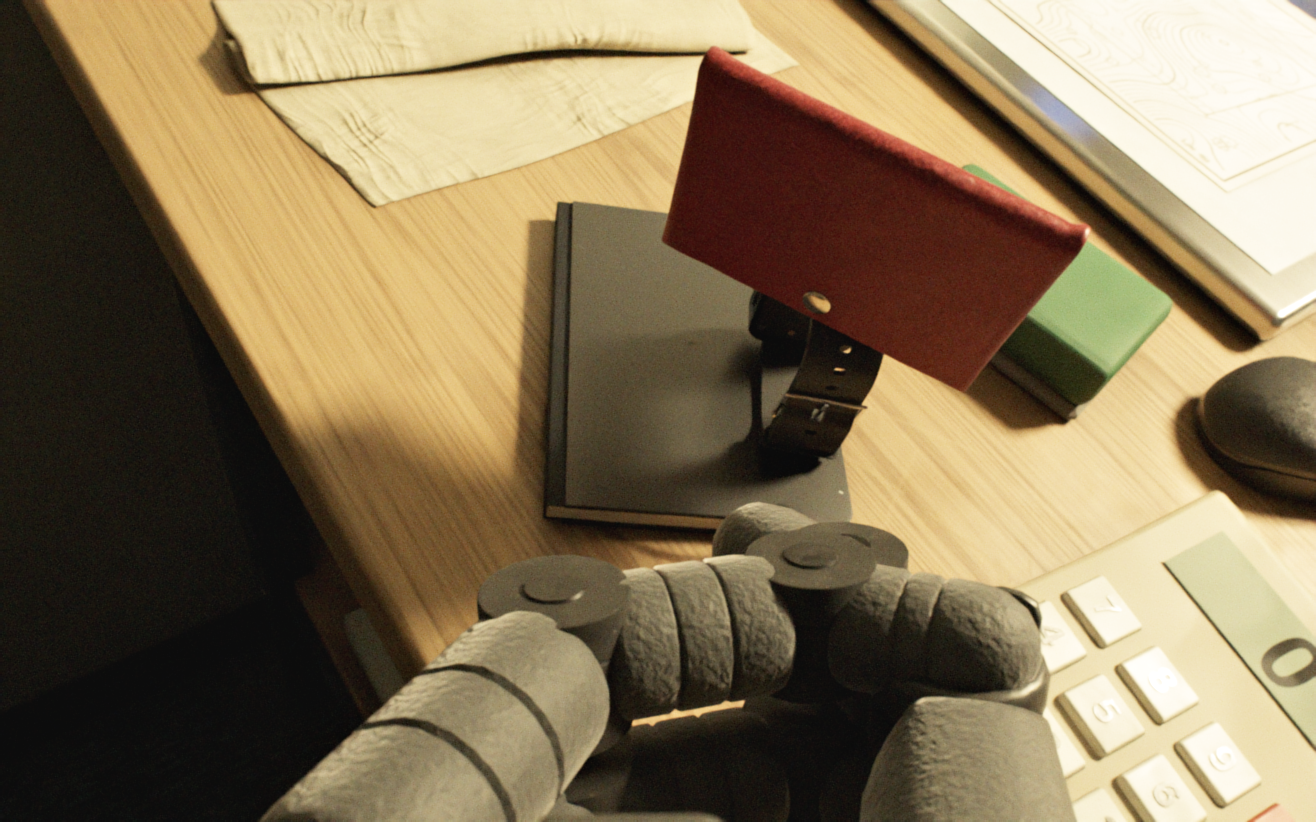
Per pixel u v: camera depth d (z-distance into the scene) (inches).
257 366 13.30
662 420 13.59
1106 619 12.86
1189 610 13.19
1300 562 15.13
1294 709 12.50
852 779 6.32
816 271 11.24
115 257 26.34
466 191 16.10
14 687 38.26
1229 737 12.30
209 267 14.08
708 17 19.54
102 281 26.67
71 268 25.82
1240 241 18.34
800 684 6.14
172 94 15.99
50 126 22.72
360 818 4.01
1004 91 20.02
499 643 5.18
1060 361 15.24
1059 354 15.19
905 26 21.33
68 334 27.33
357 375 13.52
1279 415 15.26
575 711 5.15
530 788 4.70
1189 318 18.09
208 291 13.93
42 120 22.51
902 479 14.46
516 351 14.35
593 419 13.35
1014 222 9.56
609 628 5.58
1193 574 13.42
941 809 4.79
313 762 44.12
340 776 4.22
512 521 12.69
